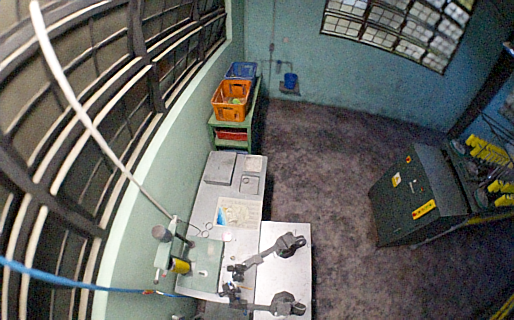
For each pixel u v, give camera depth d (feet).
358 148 11.079
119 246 2.203
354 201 8.861
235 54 8.559
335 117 12.732
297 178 9.477
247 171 6.320
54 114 7.492
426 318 5.036
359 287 6.386
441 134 13.462
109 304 1.673
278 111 12.596
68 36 6.349
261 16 8.542
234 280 3.537
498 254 6.158
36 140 2.999
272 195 8.826
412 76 10.081
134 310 2.237
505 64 5.076
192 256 4.262
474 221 5.569
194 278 3.936
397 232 6.081
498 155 4.375
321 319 5.639
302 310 3.951
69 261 5.340
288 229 5.479
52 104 7.086
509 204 3.348
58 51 6.036
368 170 10.095
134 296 2.347
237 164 6.464
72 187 4.946
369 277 6.626
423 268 6.644
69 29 6.111
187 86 4.745
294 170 9.758
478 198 3.738
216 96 5.886
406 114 12.925
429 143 12.321
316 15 8.201
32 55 3.817
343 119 12.688
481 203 3.606
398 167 6.608
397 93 11.538
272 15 8.462
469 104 10.149
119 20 8.114
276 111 12.581
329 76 11.466
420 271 6.570
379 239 7.253
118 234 2.290
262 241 5.215
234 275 3.728
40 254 4.769
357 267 6.920
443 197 4.442
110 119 6.993
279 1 7.729
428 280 6.225
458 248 7.050
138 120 9.342
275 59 10.854
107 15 7.457
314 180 9.468
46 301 3.352
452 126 12.672
